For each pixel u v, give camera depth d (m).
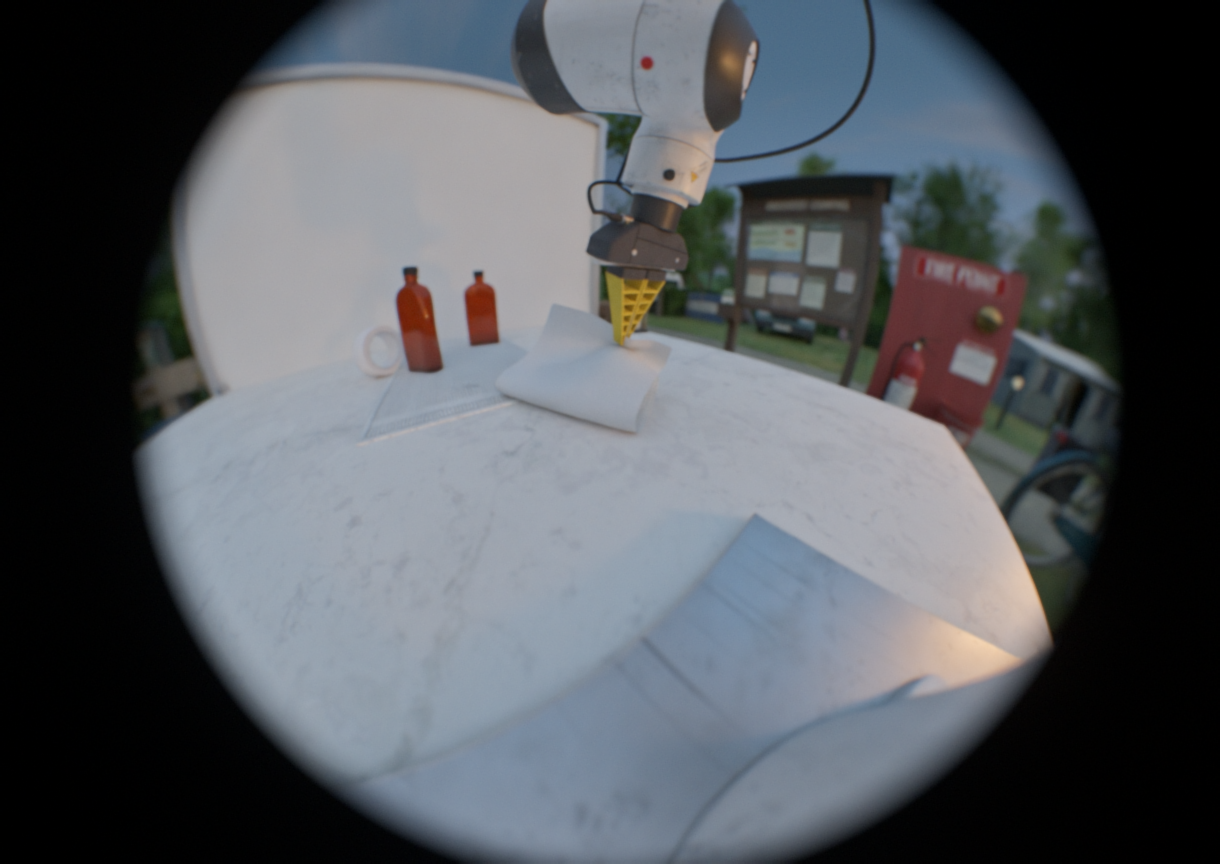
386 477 0.153
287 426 0.173
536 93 0.098
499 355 0.516
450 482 0.165
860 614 0.068
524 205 0.739
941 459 0.184
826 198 0.968
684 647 0.073
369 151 0.319
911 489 0.151
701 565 0.121
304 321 0.380
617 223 0.209
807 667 0.054
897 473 0.176
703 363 0.531
